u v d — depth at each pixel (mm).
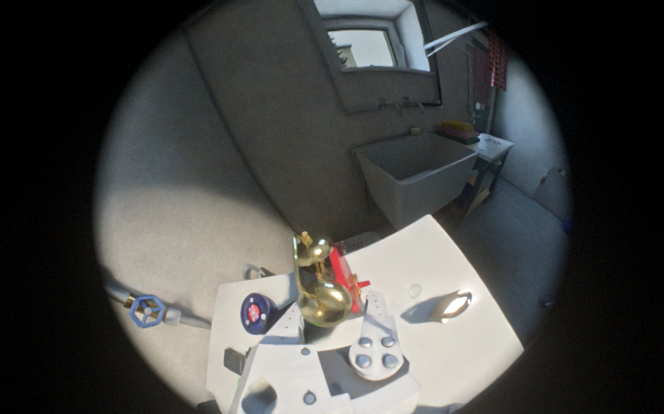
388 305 111
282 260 702
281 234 839
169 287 80
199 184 269
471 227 765
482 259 514
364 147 719
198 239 222
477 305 50
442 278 102
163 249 99
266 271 413
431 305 86
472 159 346
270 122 540
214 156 361
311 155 737
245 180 603
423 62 342
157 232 93
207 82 217
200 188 272
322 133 662
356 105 574
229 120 435
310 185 867
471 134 407
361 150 691
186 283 128
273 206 877
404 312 96
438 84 407
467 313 53
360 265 167
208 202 304
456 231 805
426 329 68
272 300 153
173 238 136
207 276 203
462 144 467
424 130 719
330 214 1069
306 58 326
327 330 107
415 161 781
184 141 188
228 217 400
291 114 545
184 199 197
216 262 261
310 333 107
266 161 683
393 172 807
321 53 317
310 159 752
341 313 58
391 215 584
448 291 86
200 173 276
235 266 339
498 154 267
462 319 52
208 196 309
